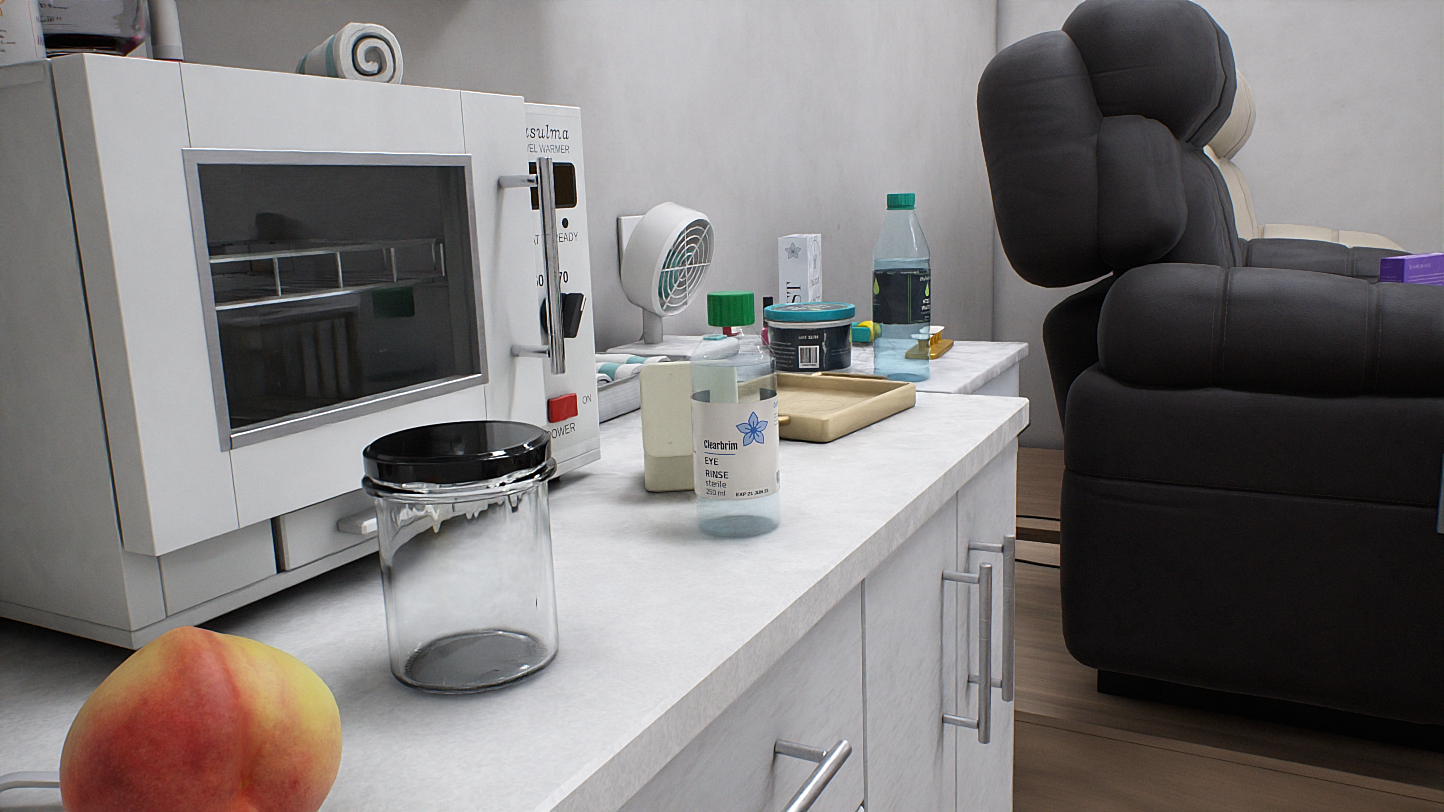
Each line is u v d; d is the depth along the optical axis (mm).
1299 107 2906
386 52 683
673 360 1218
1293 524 1392
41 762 440
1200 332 1407
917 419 1021
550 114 779
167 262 493
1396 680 1374
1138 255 1518
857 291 2313
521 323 722
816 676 653
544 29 1312
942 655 904
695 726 494
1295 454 1378
